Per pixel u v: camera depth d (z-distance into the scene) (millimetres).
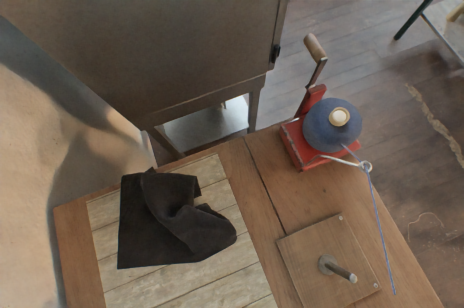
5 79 489
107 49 457
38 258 406
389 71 1551
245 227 437
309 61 1582
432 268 1188
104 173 739
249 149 488
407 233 1240
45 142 533
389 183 1323
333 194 457
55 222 446
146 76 567
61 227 443
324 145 380
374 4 1732
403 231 1244
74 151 628
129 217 442
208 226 409
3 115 449
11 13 341
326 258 411
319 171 471
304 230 429
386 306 398
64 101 674
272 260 422
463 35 1363
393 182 1324
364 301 401
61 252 429
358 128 366
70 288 411
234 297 402
